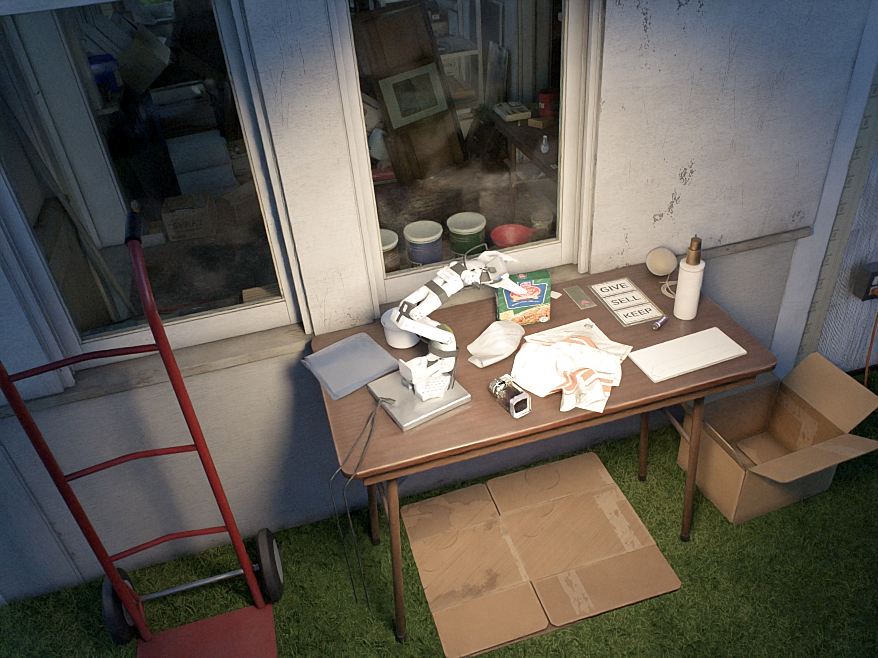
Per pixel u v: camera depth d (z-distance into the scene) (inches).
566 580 78.54
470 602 77.53
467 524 85.99
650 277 74.95
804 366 88.61
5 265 61.11
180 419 74.83
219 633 76.95
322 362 66.64
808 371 87.97
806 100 73.64
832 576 76.71
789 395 89.01
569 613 75.25
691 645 71.62
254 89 58.83
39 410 69.67
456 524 86.17
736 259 84.13
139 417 73.30
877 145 82.03
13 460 71.97
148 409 73.06
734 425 91.79
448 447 56.92
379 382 63.15
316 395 78.04
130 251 54.89
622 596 76.44
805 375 87.98
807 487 84.67
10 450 71.24
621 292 72.88
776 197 79.68
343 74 60.13
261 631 76.77
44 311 66.38
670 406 95.49
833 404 84.09
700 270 65.23
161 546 84.00
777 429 92.83
